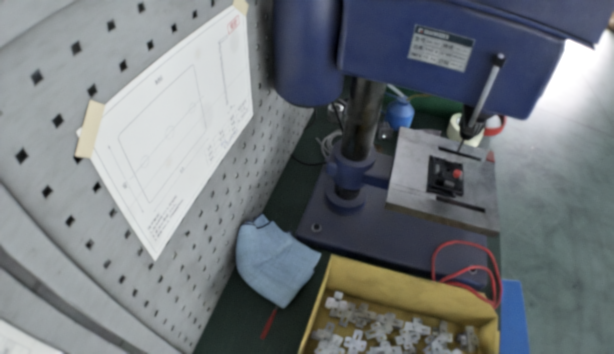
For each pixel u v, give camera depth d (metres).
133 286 0.336
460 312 0.559
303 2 0.414
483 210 0.568
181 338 0.492
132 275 0.331
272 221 0.753
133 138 0.287
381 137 0.968
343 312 0.596
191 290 0.495
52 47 0.176
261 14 0.483
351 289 0.617
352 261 0.542
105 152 0.255
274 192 0.827
